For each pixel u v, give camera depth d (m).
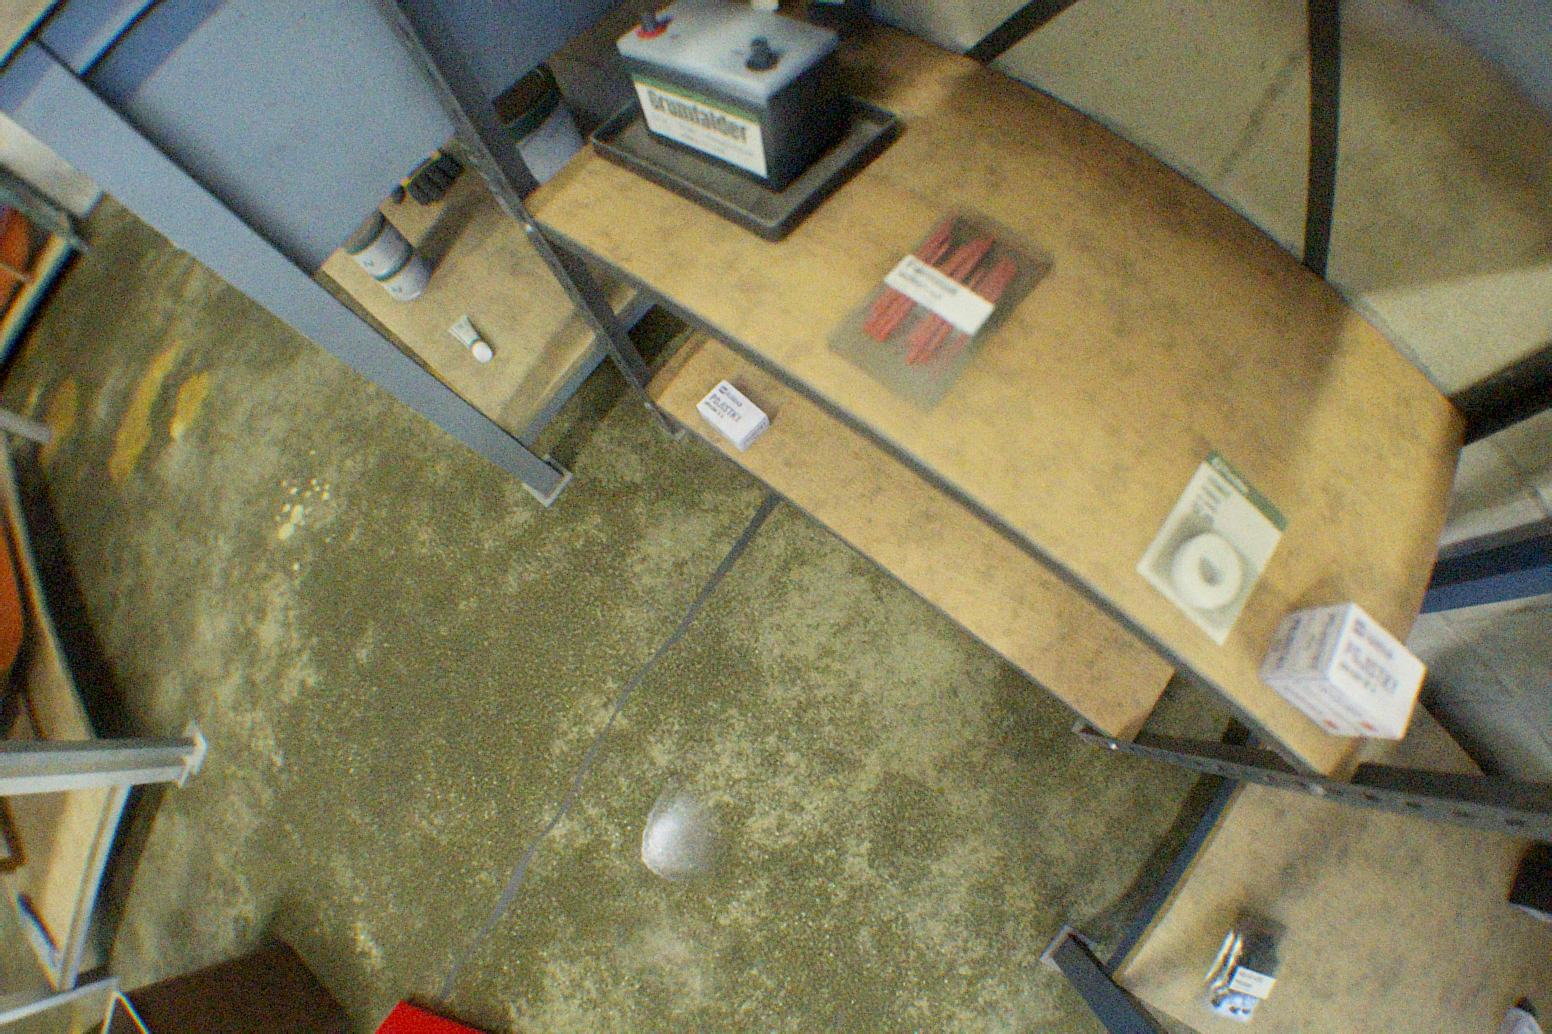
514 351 0.760
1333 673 0.290
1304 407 0.395
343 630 0.858
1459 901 0.615
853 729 0.839
